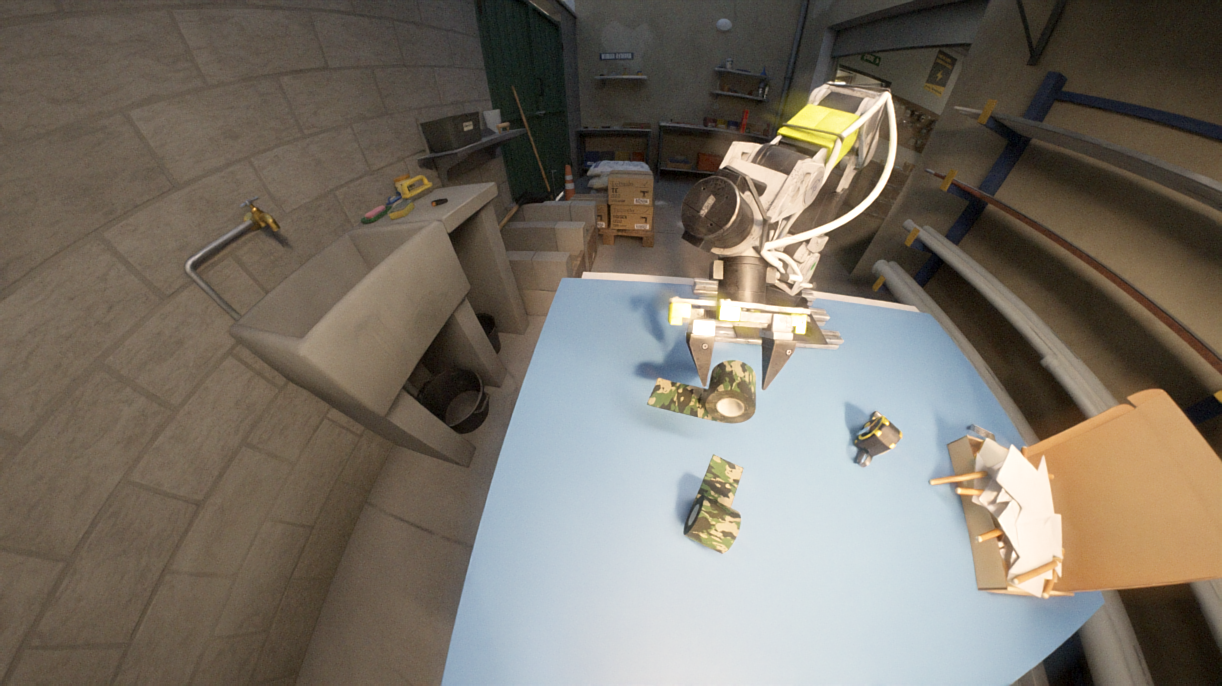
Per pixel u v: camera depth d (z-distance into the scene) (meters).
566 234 1.570
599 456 0.343
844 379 0.413
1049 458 0.166
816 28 1.753
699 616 0.207
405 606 0.582
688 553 0.256
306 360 0.342
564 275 1.327
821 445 0.334
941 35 0.701
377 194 0.808
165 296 0.225
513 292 1.296
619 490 0.311
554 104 2.454
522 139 1.961
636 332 0.501
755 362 0.448
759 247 0.229
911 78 1.923
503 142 1.418
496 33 1.219
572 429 0.370
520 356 1.380
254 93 0.297
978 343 0.815
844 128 0.186
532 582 0.234
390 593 0.601
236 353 0.398
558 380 0.428
